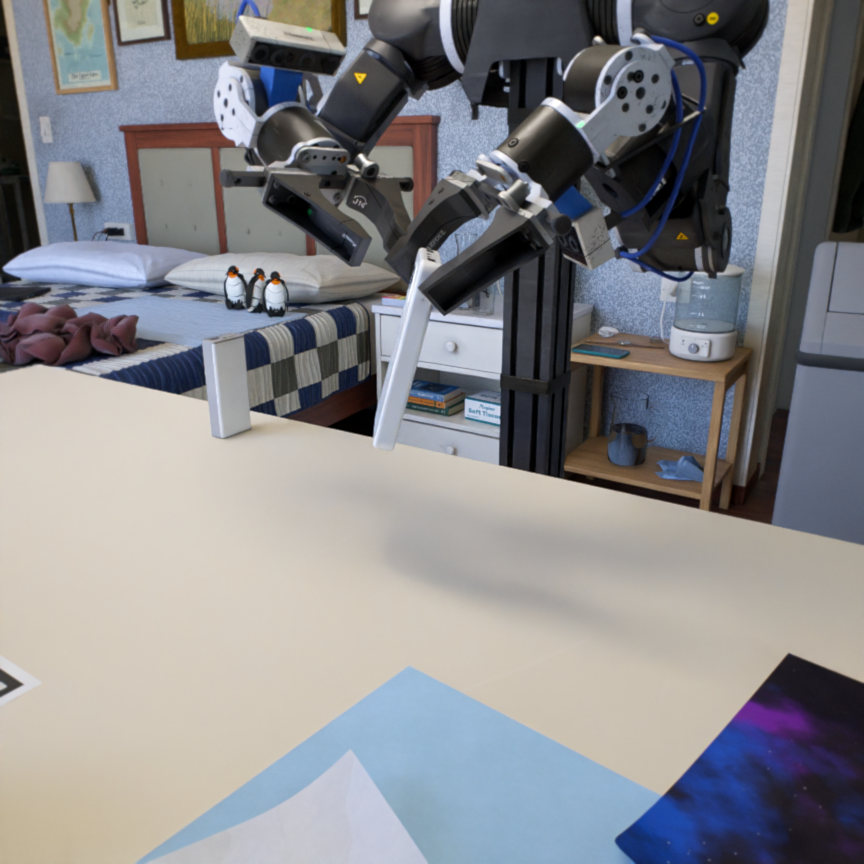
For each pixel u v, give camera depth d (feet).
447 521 2.215
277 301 7.619
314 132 1.999
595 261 1.907
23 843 1.176
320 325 7.815
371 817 1.184
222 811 1.234
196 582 1.900
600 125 1.711
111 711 1.459
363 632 1.703
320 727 1.420
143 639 1.677
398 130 8.774
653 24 2.296
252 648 1.647
